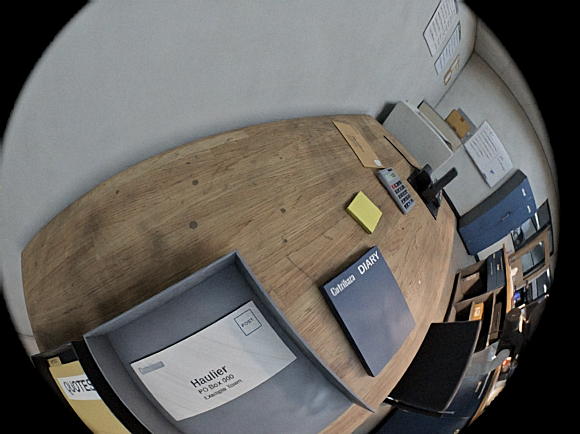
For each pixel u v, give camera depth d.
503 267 0.605
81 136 0.146
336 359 0.205
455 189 2.041
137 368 0.122
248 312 0.212
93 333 0.094
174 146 0.334
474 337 0.196
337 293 0.242
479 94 0.836
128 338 0.143
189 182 0.290
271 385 0.166
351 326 0.220
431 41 0.311
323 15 0.199
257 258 0.259
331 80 0.424
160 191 0.267
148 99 0.206
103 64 0.091
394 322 0.235
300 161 0.386
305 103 0.469
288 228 0.297
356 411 0.150
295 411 0.145
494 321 0.381
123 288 0.178
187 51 0.175
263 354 0.187
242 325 0.201
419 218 0.426
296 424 0.130
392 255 0.328
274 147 0.388
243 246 0.262
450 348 0.256
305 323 0.227
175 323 0.180
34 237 0.107
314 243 0.295
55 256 0.134
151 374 0.126
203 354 0.167
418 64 0.504
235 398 0.145
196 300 0.204
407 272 0.318
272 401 0.152
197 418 0.108
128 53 0.110
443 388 0.139
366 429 0.466
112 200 0.230
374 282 0.266
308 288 0.255
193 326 0.185
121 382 0.084
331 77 0.412
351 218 0.344
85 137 0.155
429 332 0.407
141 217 0.236
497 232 1.155
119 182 0.250
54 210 0.162
